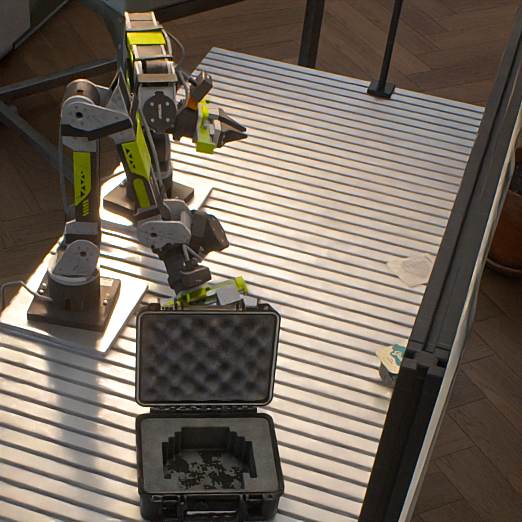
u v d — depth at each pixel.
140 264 2.036
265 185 2.260
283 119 2.473
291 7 4.589
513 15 4.675
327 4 4.635
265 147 2.377
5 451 1.664
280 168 2.318
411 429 0.980
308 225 2.163
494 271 3.296
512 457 2.721
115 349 1.861
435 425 1.160
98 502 1.602
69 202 3.419
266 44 4.321
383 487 1.056
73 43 4.218
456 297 1.011
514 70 1.381
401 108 2.542
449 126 2.494
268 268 2.050
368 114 2.509
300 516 1.609
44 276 1.942
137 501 1.609
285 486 1.649
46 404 1.750
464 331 1.062
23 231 3.290
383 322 1.954
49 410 1.735
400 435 1.002
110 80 4.019
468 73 4.248
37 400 1.752
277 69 2.643
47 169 3.550
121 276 2.003
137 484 1.637
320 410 1.788
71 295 1.847
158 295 1.978
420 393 0.959
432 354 0.949
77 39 4.245
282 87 2.578
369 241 2.136
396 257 2.103
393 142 2.423
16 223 3.318
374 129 2.460
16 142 3.660
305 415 1.765
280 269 2.061
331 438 1.730
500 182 1.480
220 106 2.491
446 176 2.332
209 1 2.890
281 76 2.618
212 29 4.387
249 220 2.162
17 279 3.117
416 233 2.167
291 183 2.272
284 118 2.471
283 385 1.814
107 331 1.865
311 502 1.632
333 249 2.114
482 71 4.268
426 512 2.569
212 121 2.011
